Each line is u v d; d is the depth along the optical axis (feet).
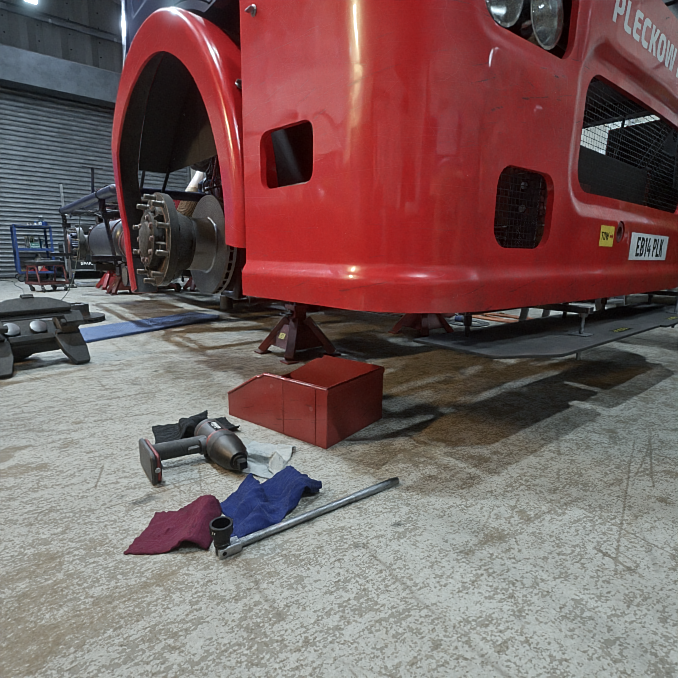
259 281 3.817
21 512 2.945
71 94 24.255
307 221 3.358
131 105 6.747
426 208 2.895
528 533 2.816
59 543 2.643
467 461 3.782
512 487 3.371
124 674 1.837
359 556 2.575
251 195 3.806
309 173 4.429
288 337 7.131
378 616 2.152
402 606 2.216
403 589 2.328
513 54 2.943
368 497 3.198
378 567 2.488
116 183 7.340
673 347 8.764
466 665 1.904
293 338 7.116
